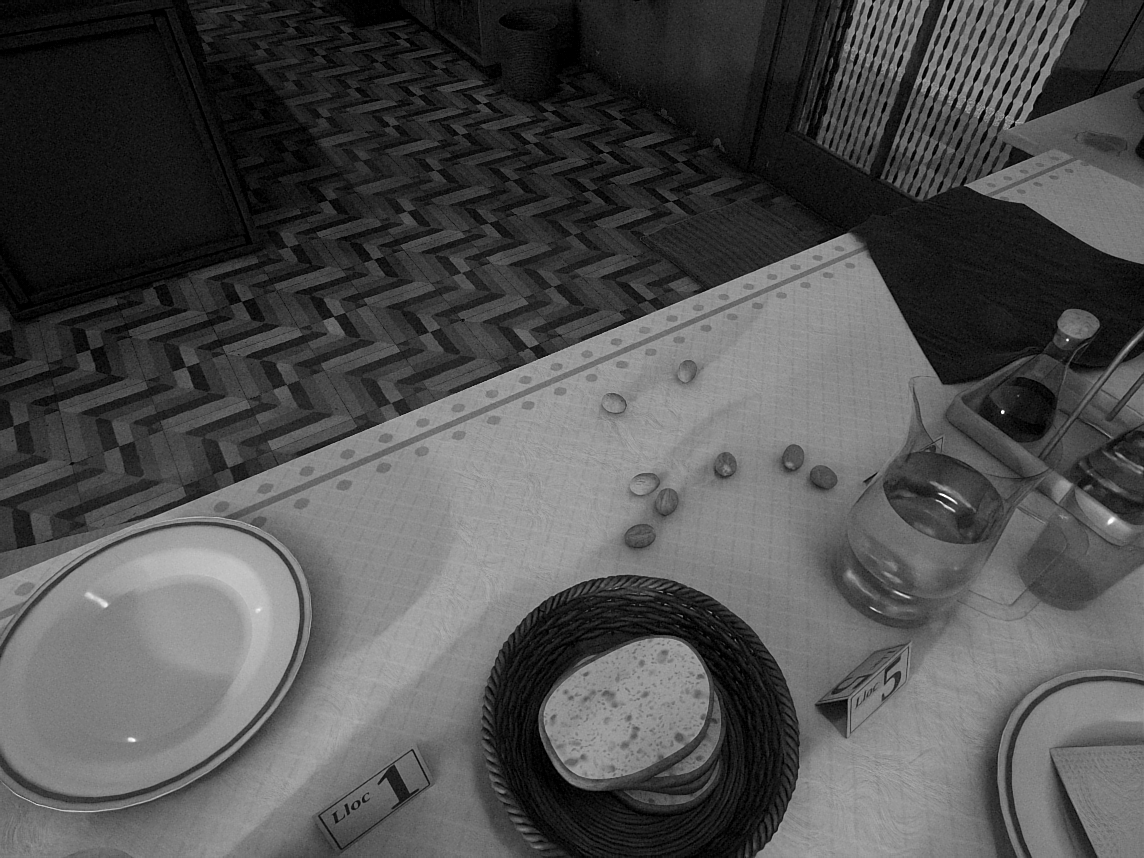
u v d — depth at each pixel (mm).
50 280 2008
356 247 2265
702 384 798
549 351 1956
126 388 1833
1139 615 618
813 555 652
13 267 1946
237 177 2267
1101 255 973
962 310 885
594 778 457
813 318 879
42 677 550
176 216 2092
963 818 509
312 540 653
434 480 702
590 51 3153
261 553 620
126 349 1930
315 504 680
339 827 479
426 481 701
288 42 3356
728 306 891
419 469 710
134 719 539
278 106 2913
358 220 2367
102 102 1864
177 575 619
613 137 2788
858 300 904
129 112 1905
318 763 526
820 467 696
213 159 2038
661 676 502
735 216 2413
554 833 486
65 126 1849
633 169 2625
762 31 2316
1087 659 591
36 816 499
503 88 3032
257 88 3020
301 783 516
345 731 541
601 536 662
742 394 789
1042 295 914
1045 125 1312
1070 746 531
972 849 496
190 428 1746
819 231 2374
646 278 2185
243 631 587
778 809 454
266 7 3654
